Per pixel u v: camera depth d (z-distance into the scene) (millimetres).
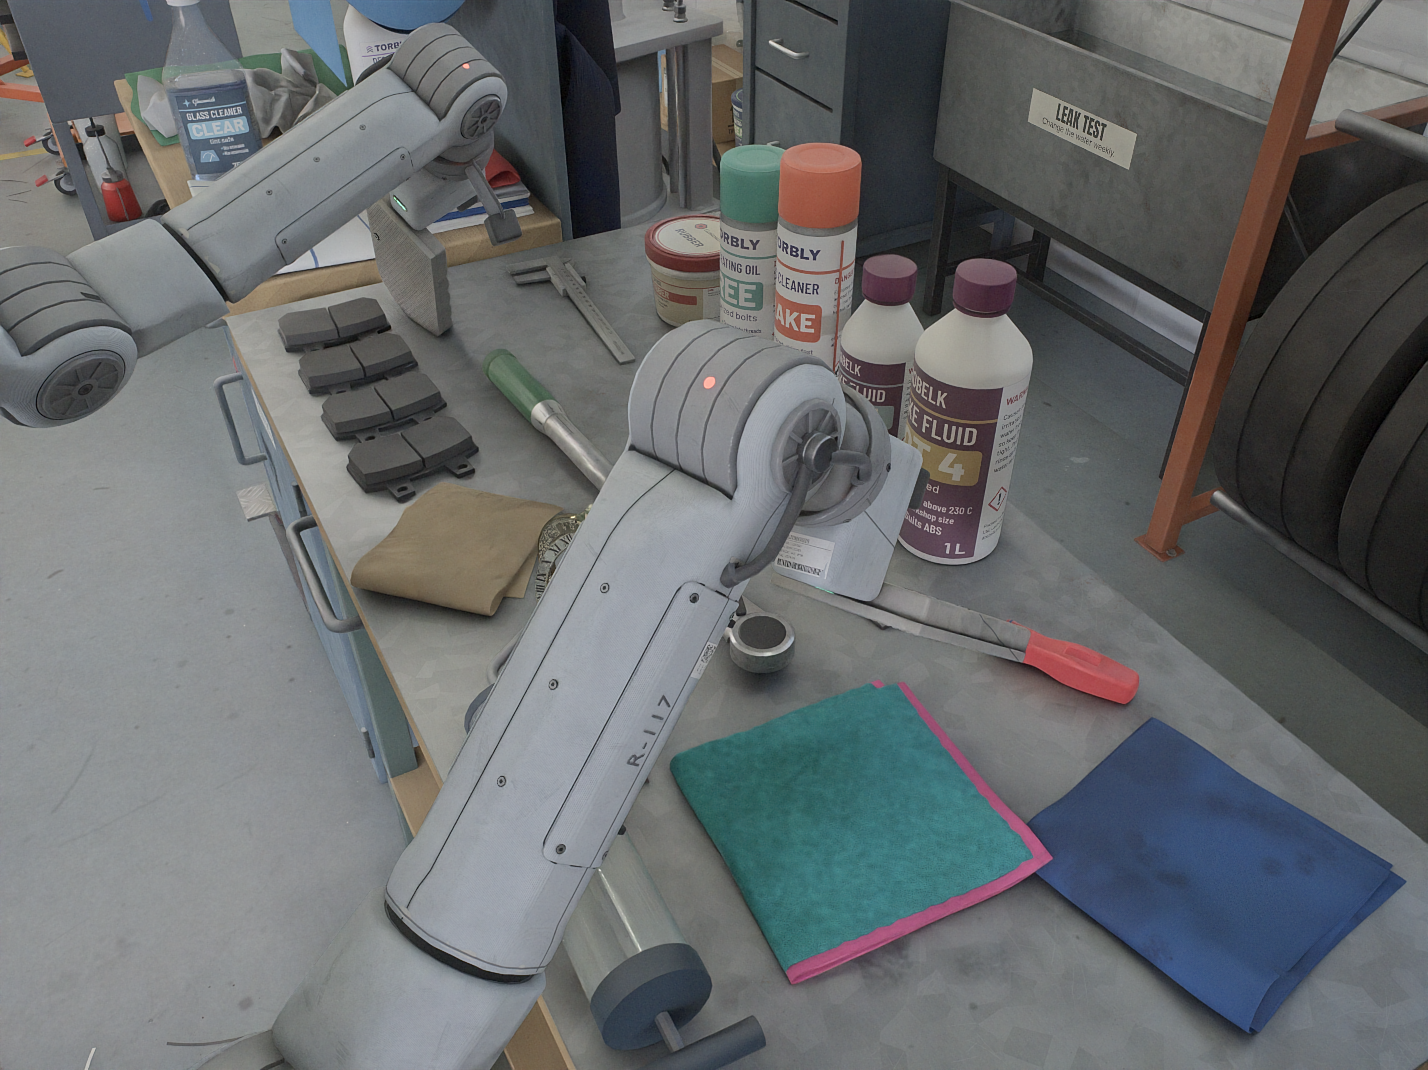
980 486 863
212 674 2073
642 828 720
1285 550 2179
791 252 959
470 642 845
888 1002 633
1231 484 2126
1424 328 1777
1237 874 689
